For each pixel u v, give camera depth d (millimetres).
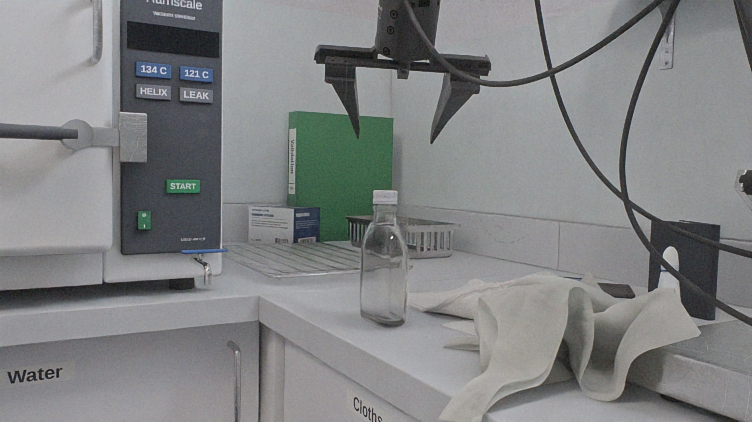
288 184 1565
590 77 1155
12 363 793
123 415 864
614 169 1112
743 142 917
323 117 1548
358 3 1685
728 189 937
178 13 839
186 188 855
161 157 840
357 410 729
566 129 1206
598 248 1106
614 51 1109
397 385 579
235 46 1525
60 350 819
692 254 814
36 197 732
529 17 1291
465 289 820
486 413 473
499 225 1327
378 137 1632
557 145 1226
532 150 1284
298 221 1410
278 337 918
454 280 1053
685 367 474
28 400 805
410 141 1670
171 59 838
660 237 853
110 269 829
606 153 1126
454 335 697
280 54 1583
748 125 911
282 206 1474
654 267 861
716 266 796
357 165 1606
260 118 1568
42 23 724
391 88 1749
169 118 842
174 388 896
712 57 956
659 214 1036
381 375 603
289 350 904
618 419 467
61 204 746
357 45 1689
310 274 986
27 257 780
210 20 860
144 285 945
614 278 1078
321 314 783
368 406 707
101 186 766
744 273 888
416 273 1116
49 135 698
